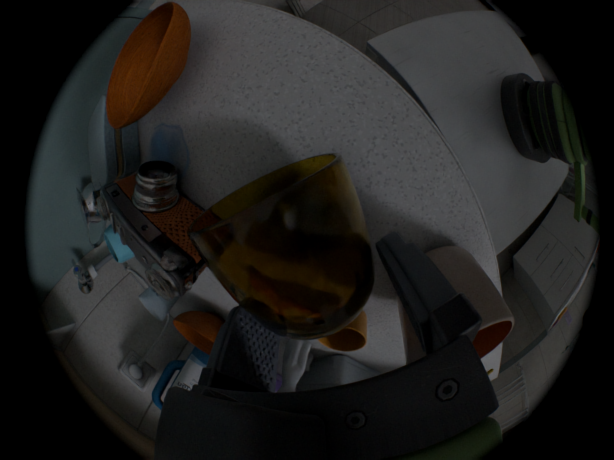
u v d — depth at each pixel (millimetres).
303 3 454
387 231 122
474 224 103
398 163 100
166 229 103
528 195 173
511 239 226
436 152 90
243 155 116
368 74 77
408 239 121
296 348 202
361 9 438
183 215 123
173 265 87
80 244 160
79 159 90
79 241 154
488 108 144
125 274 287
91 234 199
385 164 102
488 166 190
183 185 138
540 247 536
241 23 63
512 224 213
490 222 229
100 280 209
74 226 127
